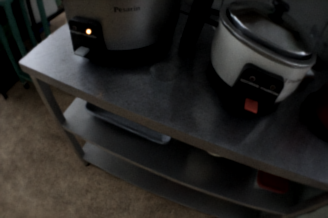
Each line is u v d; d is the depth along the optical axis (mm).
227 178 713
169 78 508
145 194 1132
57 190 1070
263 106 407
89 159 1075
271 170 392
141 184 1019
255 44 340
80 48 468
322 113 414
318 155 393
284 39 326
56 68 501
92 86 470
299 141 417
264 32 335
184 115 440
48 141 1273
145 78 501
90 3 383
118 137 788
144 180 1034
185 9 779
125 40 466
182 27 676
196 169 731
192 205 964
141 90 475
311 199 508
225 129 426
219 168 738
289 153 395
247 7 379
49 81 502
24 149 1202
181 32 653
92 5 387
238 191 680
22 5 1141
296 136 426
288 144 410
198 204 969
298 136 426
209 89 496
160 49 581
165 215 1059
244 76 375
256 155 389
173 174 712
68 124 800
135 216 1040
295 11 627
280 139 418
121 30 441
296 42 327
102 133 792
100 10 395
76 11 413
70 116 826
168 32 528
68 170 1166
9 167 1093
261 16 351
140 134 756
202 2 468
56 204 1012
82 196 1075
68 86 473
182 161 748
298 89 538
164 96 469
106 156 1099
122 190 1133
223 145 400
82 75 491
